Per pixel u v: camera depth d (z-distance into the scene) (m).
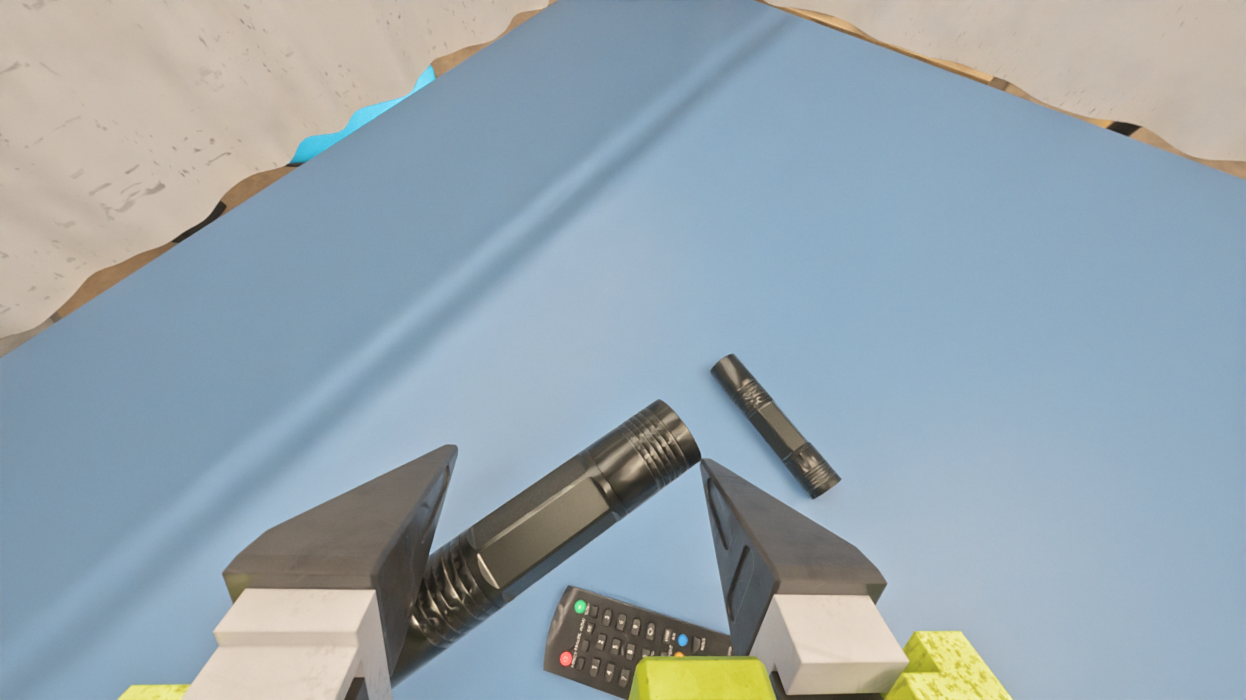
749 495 0.130
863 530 0.314
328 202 0.476
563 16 0.621
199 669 0.291
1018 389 0.356
